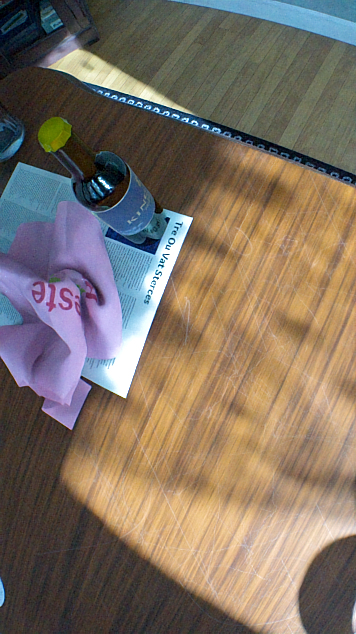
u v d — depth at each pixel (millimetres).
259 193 429
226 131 1343
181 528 324
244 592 301
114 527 321
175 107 1387
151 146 450
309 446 351
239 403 365
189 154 445
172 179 436
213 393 367
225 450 350
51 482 333
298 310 391
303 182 432
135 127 459
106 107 471
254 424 358
